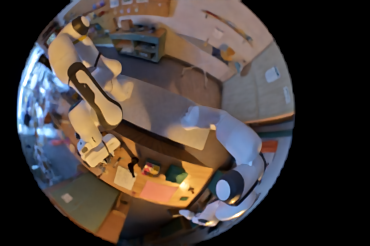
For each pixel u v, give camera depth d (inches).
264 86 17.25
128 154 25.99
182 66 72.77
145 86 29.91
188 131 27.30
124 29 42.70
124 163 25.35
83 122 8.66
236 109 41.28
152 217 43.90
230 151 6.95
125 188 23.25
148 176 22.76
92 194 29.60
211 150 59.68
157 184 23.94
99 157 11.78
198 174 24.45
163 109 28.53
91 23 36.85
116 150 24.09
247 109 30.77
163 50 65.99
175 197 22.48
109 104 9.35
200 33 35.78
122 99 28.18
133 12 30.70
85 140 9.27
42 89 39.40
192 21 29.41
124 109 28.46
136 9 26.93
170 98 29.19
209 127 13.61
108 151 13.27
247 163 4.19
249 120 27.24
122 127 44.82
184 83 69.54
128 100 29.01
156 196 22.70
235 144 6.20
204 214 5.98
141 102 28.90
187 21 30.97
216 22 21.18
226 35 25.37
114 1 16.98
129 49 66.91
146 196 22.66
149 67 72.12
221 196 3.57
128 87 28.29
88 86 7.09
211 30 28.98
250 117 27.05
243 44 21.32
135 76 70.43
